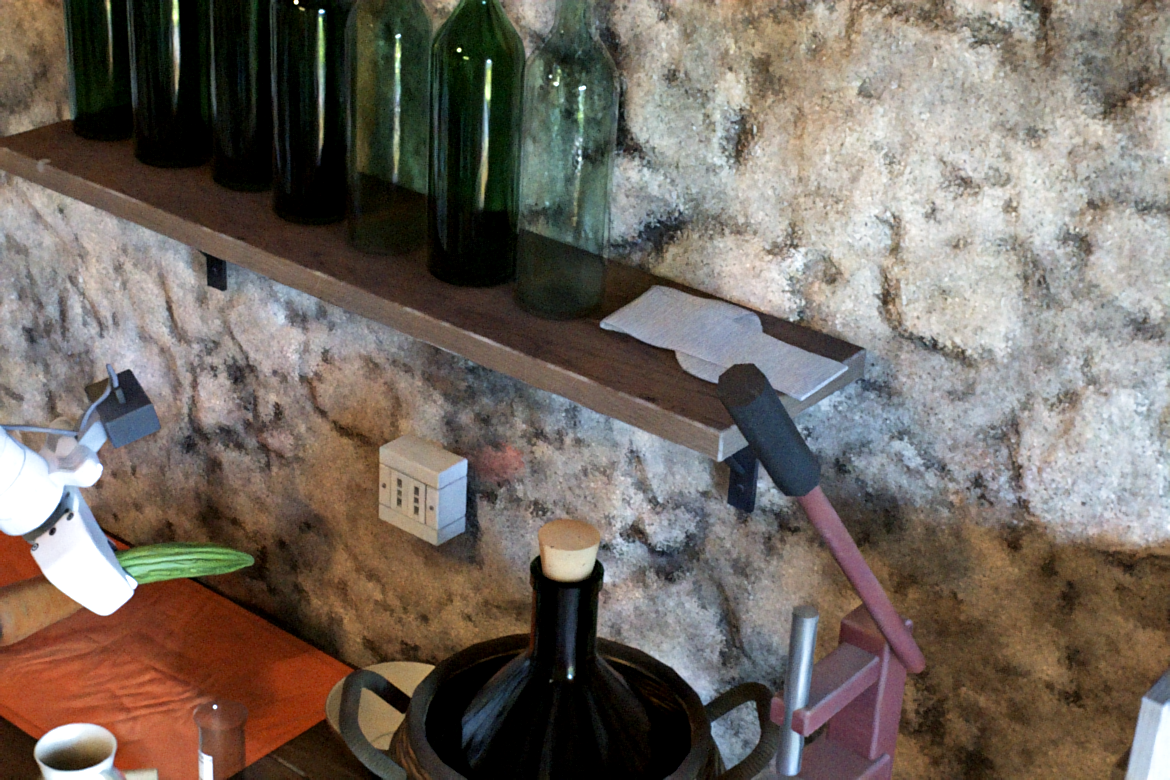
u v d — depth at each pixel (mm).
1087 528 1495
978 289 1495
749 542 1728
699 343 1540
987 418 1527
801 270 1596
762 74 1568
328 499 2087
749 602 1747
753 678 1778
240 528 2208
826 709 1313
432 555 2007
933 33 1451
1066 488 1493
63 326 2313
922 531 1598
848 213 1547
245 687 2078
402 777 1609
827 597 1686
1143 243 1399
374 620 2099
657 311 1589
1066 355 1463
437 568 2008
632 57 1642
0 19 2191
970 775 1655
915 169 1498
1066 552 1516
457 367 1888
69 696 2054
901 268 1536
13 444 1776
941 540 1592
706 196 1640
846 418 1613
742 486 1683
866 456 1612
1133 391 1435
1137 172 1386
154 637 2156
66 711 2031
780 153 1577
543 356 1525
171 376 2212
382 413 1989
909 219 1515
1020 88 1422
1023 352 1490
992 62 1430
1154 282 1402
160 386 2232
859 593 1252
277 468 2133
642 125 1652
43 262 2300
